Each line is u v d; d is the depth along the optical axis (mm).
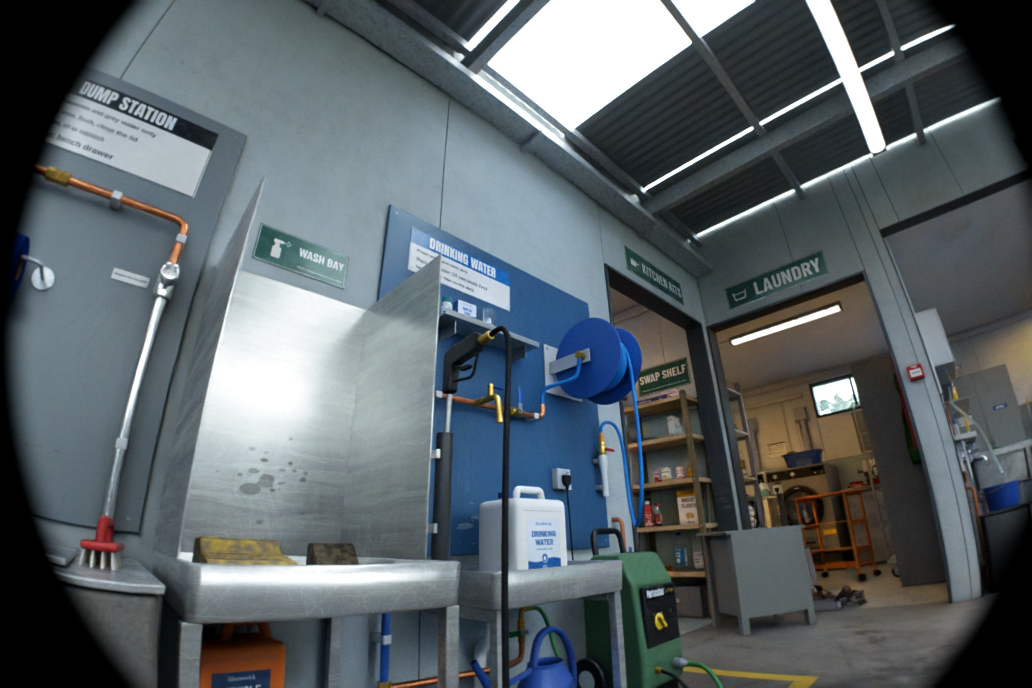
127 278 1051
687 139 3048
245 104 1441
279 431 1231
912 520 3134
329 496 1274
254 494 1136
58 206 955
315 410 1322
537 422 1969
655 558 1726
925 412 2528
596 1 2178
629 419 4076
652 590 1551
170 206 1175
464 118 2287
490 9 2210
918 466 3203
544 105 2679
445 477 1016
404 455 1118
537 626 1656
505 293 2074
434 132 2090
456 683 785
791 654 1826
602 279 2780
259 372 1239
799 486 5339
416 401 1143
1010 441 4071
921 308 4547
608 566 1367
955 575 2175
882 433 3450
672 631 1563
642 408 3705
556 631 1376
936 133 2781
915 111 2586
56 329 904
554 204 2648
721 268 3804
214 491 1070
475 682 1362
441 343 1727
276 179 1454
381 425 1246
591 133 2989
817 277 3209
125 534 911
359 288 1565
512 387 1925
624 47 2427
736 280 3678
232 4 1493
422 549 967
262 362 1253
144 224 1113
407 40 1956
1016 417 4077
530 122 2422
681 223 3747
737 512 3160
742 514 3167
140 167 1134
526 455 1864
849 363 6067
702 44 2276
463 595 1148
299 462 1244
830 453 5958
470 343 1069
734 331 4968
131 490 938
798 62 2466
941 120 2733
